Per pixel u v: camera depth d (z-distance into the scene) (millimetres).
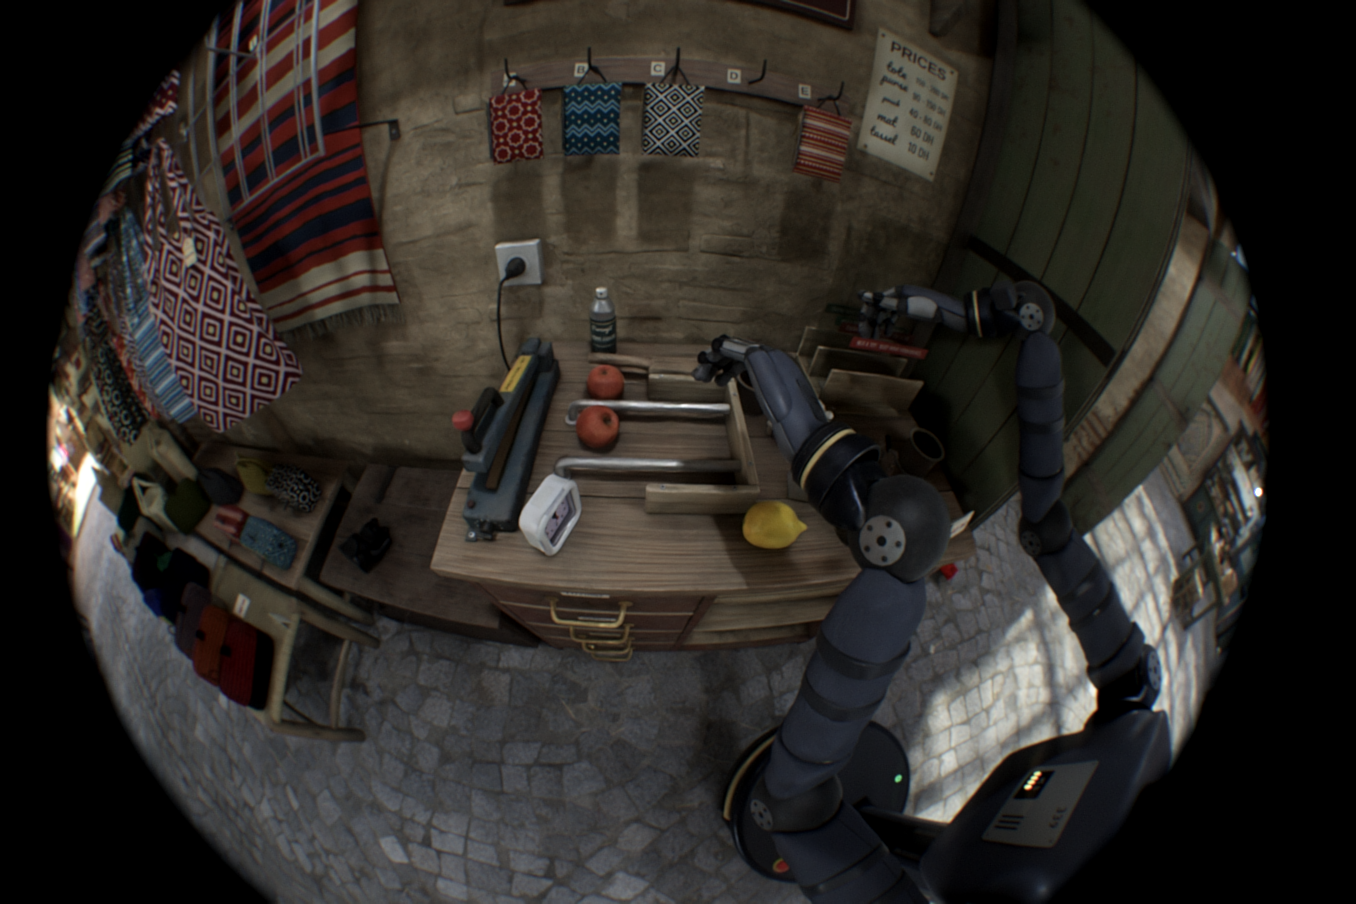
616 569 413
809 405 250
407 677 823
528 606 543
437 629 937
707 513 470
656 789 691
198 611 294
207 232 164
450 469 1113
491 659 933
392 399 858
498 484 439
